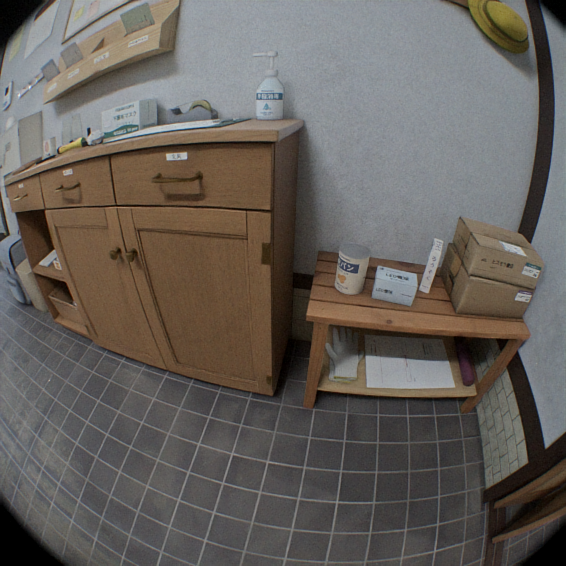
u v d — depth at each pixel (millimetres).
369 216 866
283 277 801
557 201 512
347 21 529
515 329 627
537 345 584
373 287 738
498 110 567
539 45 305
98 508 457
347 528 546
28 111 725
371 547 474
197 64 660
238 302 698
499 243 601
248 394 968
